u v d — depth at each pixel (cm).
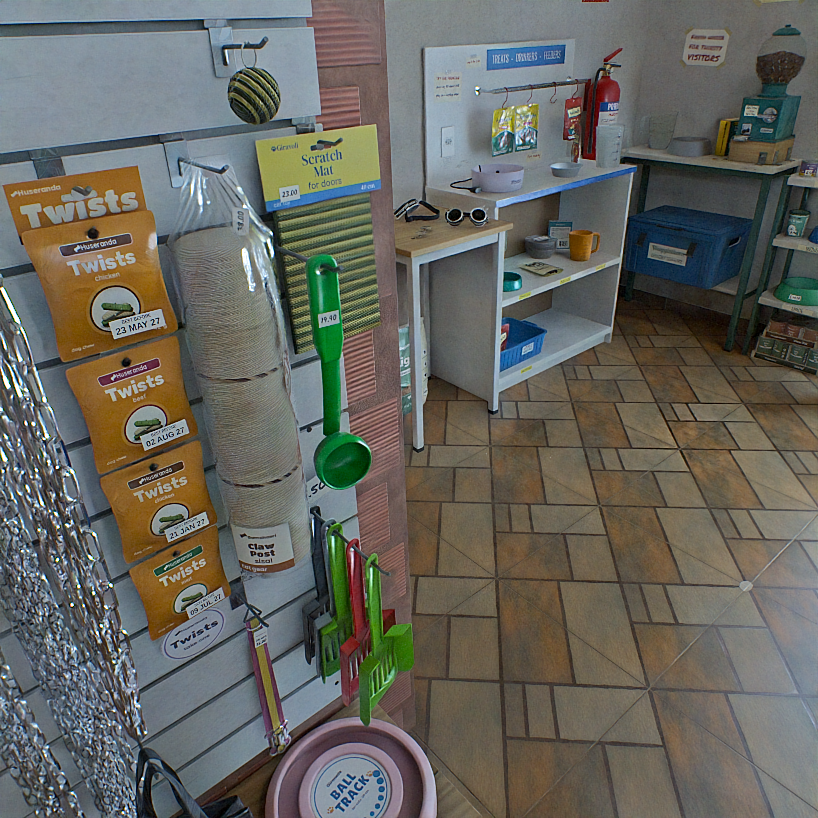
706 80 315.9
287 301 81.3
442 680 166.4
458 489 234.7
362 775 114.0
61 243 57.3
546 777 144.1
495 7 263.0
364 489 113.9
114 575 82.9
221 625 90.6
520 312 341.7
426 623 182.4
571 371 311.1
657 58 329.9
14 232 62.3
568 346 314.5
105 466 68.0
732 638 174.6
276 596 103.1
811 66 281.9
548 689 163.1
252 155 74.7
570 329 331.8
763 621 179.2
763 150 285.6
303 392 91.9
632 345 333.7
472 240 233.6
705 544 206.1
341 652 95.1
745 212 323.2
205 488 77.4
